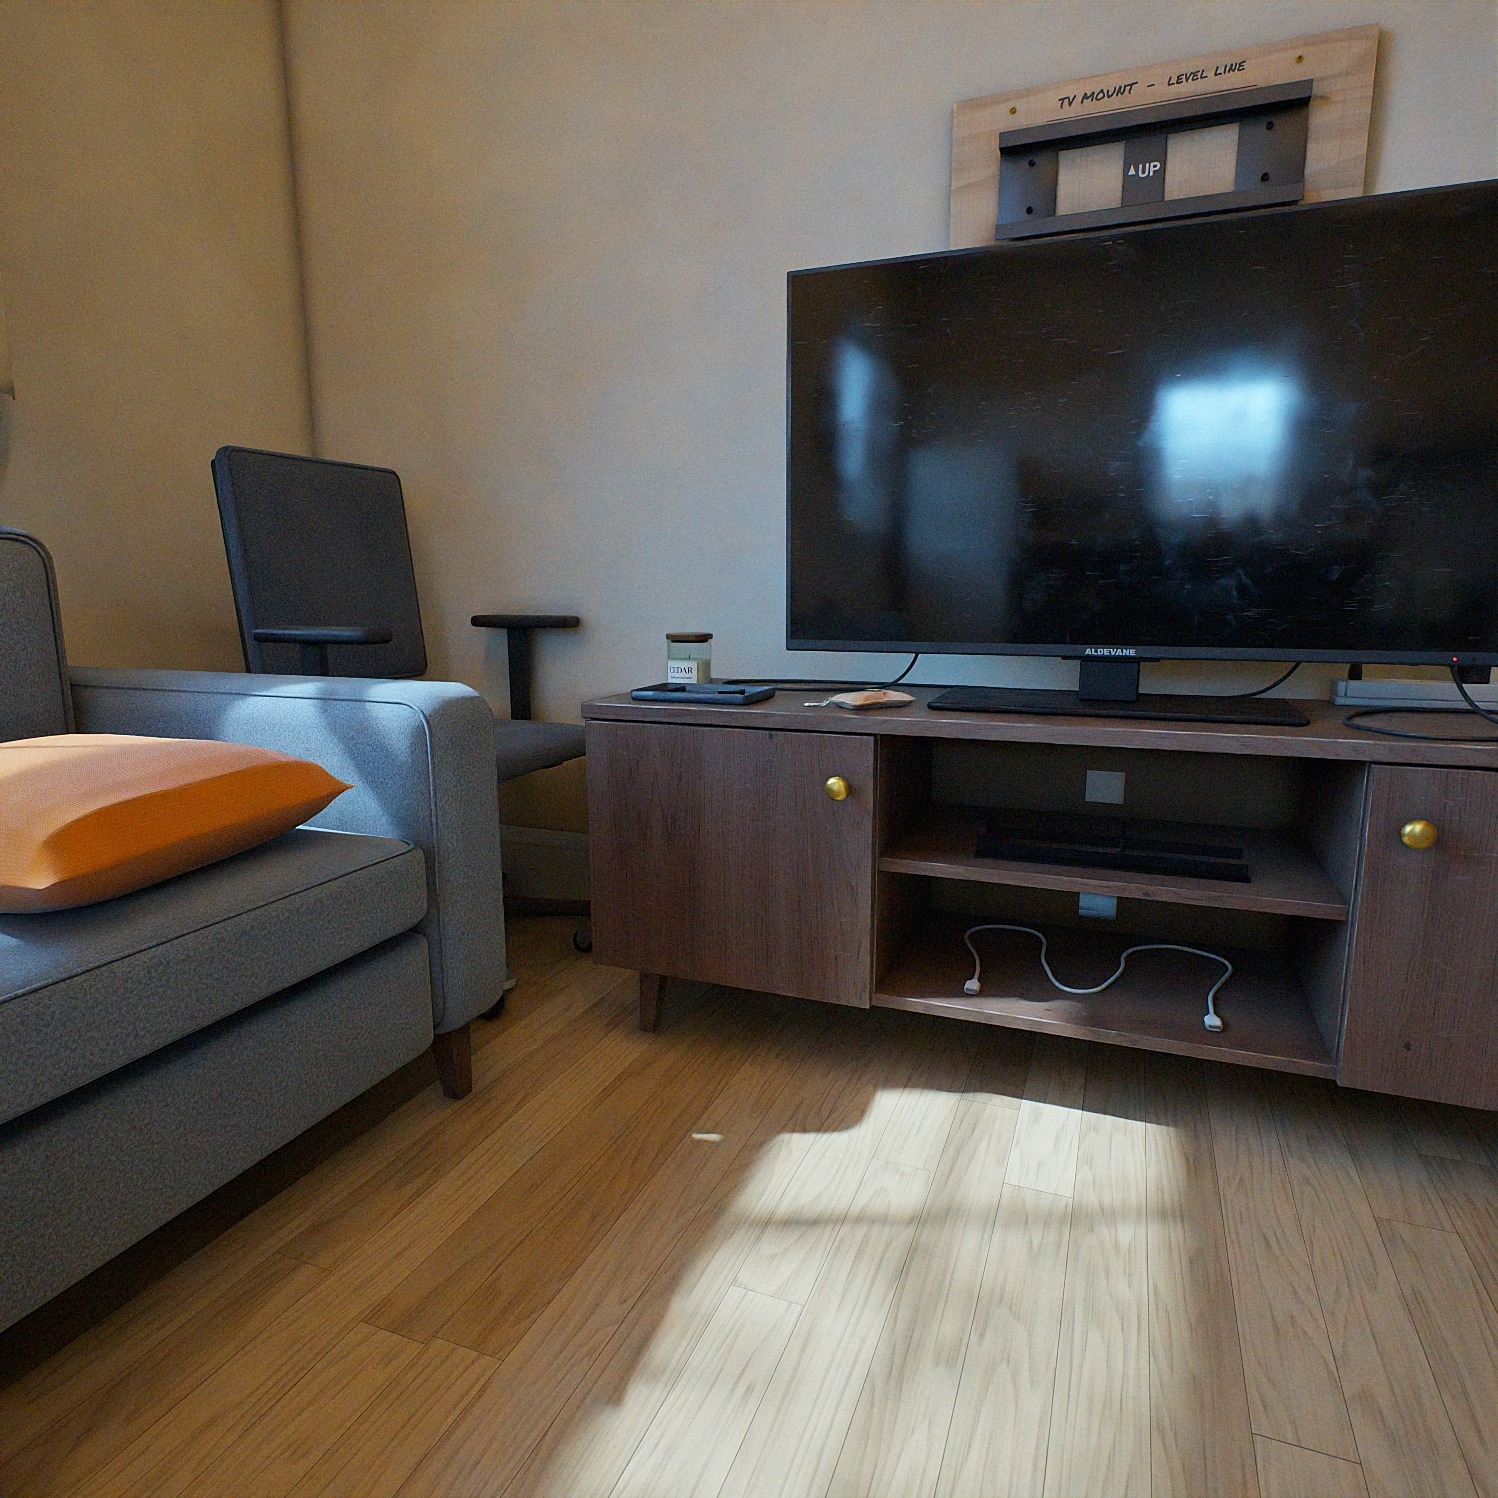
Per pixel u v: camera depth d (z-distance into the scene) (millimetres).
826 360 1413
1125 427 1280
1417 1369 912
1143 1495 787
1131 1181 1199
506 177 1916
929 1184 1194
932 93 1602
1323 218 1163
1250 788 1522
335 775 1256
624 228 1841
